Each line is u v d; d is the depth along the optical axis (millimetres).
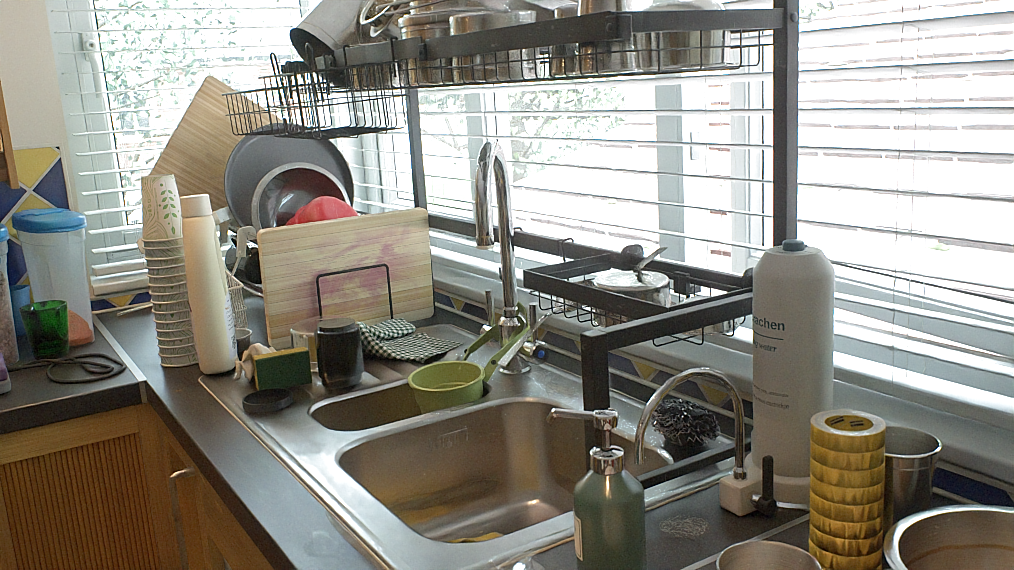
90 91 2109
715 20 905
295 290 1628
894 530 712
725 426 1178
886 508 839
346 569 885
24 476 1468
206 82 1950
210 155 1974
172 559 1612
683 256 1445
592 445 907
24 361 1690
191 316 1508
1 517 1453
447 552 901
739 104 1433
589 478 800
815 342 918
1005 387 1024
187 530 1504
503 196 1378
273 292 1607
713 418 1100
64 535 1514
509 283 1408
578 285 1093
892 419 1000
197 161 1961
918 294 1160
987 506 741
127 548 1572
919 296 1159
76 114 1992
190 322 1591
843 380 1084
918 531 726
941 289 1143
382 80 1275
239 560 1166
